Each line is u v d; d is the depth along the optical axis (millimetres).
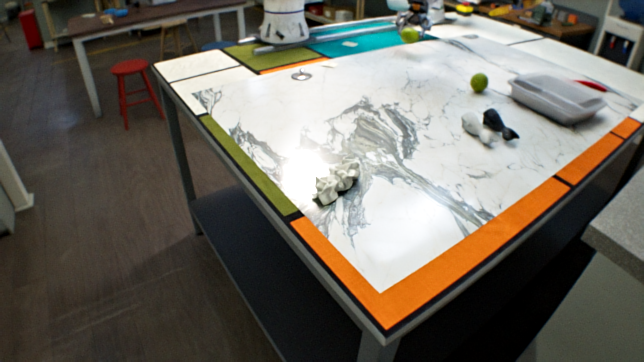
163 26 3631
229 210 1651
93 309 1471
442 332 1166
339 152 827
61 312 1445
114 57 4230
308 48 1436
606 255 590
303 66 1266
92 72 3837
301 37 1424
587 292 643
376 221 651
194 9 2852
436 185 733
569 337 705
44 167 2337
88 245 1771
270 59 1331
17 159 2426
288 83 1143
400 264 572
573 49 1635
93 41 4942
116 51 4433
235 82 1155
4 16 7547
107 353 1313
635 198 663
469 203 688
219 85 1139
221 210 1651
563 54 1542
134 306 1497
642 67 2423
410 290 533
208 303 1527
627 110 1072
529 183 739
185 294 1560
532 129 931
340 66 1268
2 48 5223
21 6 7676
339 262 578
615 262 577
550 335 751
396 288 537
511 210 672
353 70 1238
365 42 1512
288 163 793
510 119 973
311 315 1228
